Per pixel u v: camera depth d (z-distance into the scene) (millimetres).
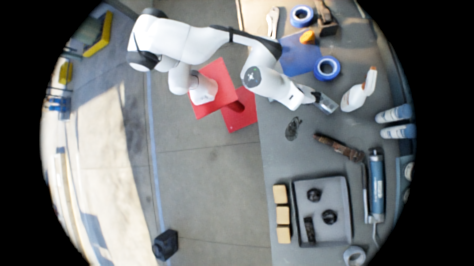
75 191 3229
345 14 739
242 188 1862
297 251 824
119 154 2614
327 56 743
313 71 808
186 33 439
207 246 2017
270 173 883
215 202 1980
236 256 1879
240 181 1871
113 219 2703
